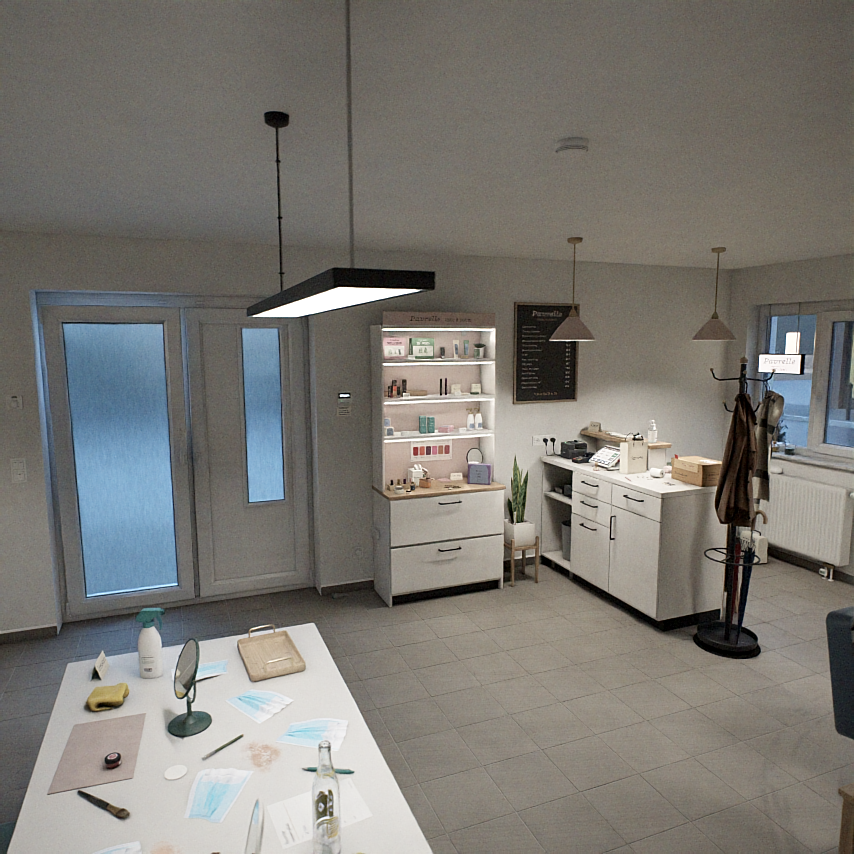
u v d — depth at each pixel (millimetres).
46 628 4047
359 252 4508
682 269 5586
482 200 2968
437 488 4634
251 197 2894
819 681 3506
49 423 4098
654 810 2543
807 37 1389
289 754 1702
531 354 5117
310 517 4816
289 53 1458
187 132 2001
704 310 5733
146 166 2383
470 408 4821
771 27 1344
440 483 4799
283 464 4698
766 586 4870
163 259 4048
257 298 4483
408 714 3205
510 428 5137
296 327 4584
